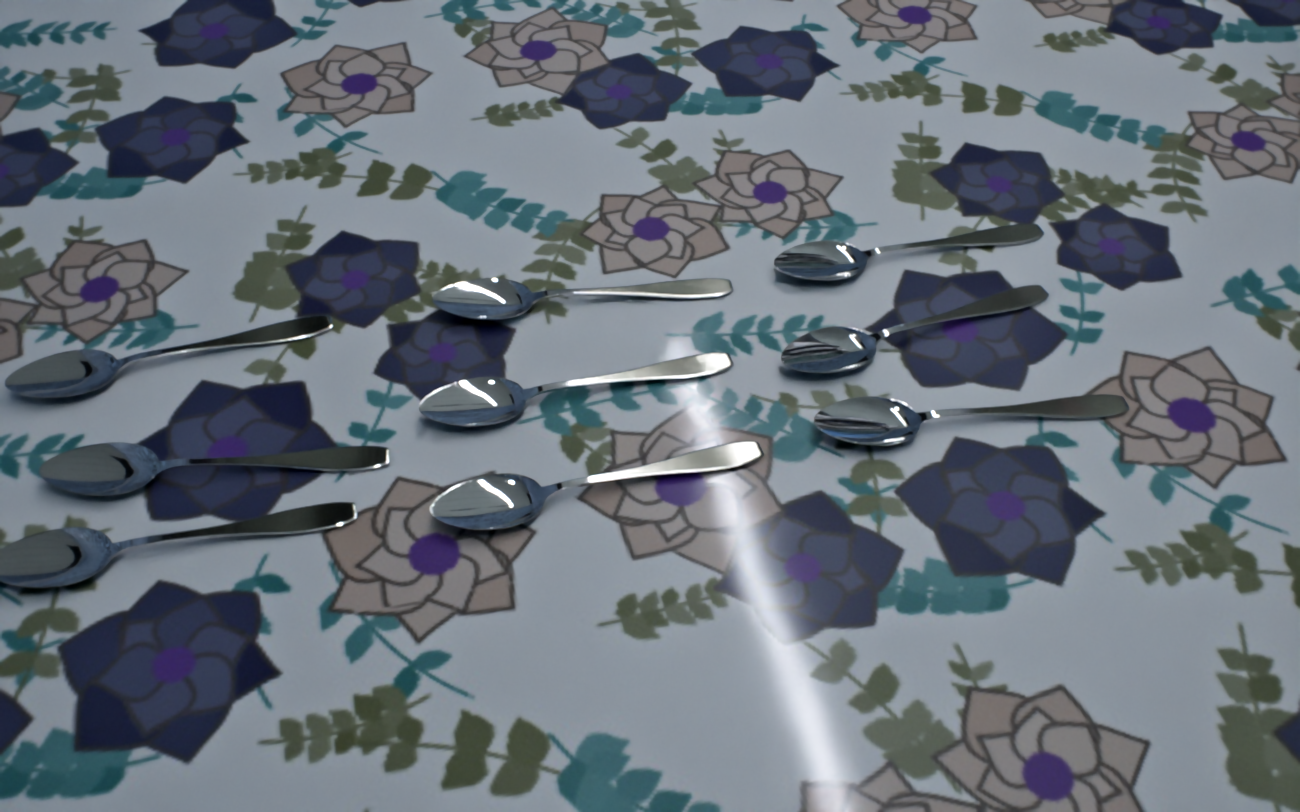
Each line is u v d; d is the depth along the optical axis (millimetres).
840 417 526
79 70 694
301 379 545
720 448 519
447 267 592
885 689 450
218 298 577
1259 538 495
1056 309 578
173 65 698
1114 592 478
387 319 569
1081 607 473
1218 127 669
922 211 622
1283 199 631
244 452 518
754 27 728
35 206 618
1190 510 503
